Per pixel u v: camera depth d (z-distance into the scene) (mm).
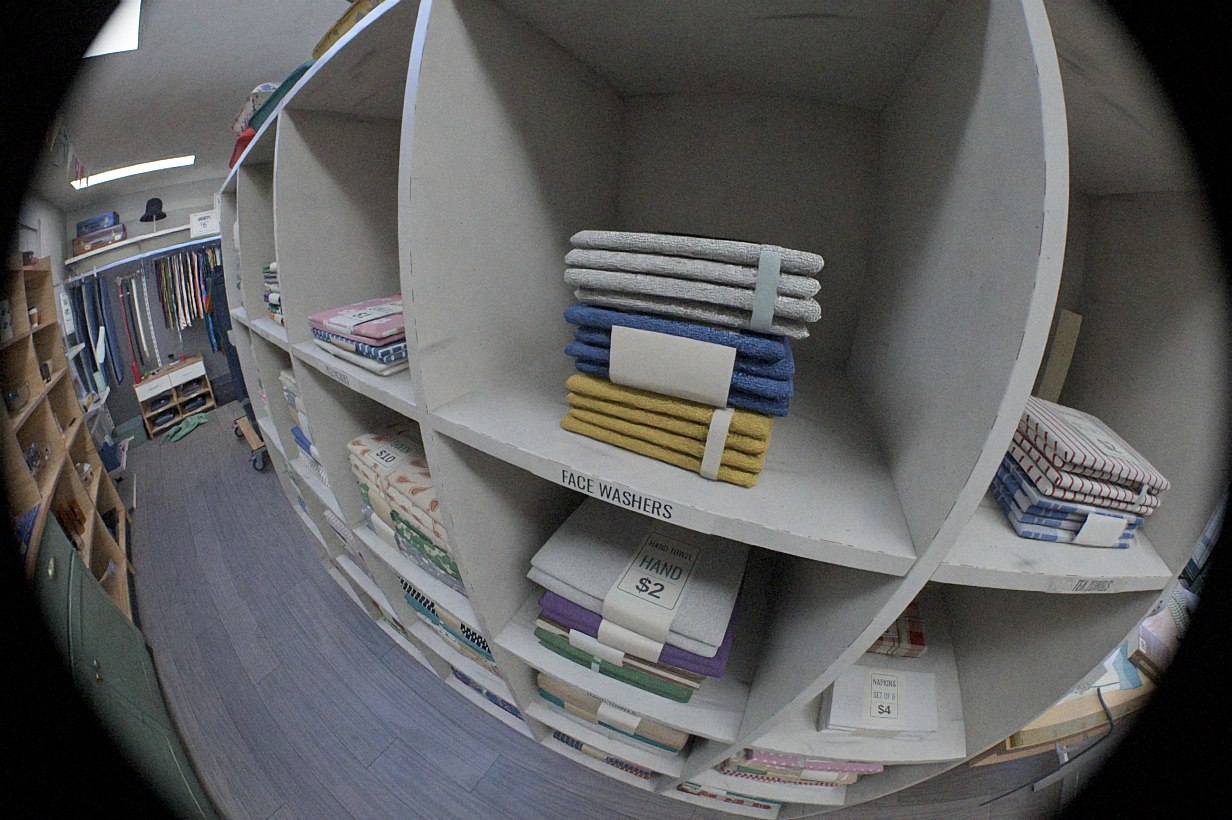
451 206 259
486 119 258
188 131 850
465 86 223
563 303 455
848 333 447
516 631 461
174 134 768
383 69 286
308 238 417
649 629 324
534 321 408
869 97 293
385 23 193
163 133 673
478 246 300
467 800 538
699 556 399
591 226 473
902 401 243
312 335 467
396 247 583
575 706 507
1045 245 80
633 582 361
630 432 246
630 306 213
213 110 829
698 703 364
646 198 506
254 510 1398
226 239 646
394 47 243
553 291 429
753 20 213
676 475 234
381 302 466
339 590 1161
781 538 188
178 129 754
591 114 397
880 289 345
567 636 406
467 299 305
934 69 150
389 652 975
